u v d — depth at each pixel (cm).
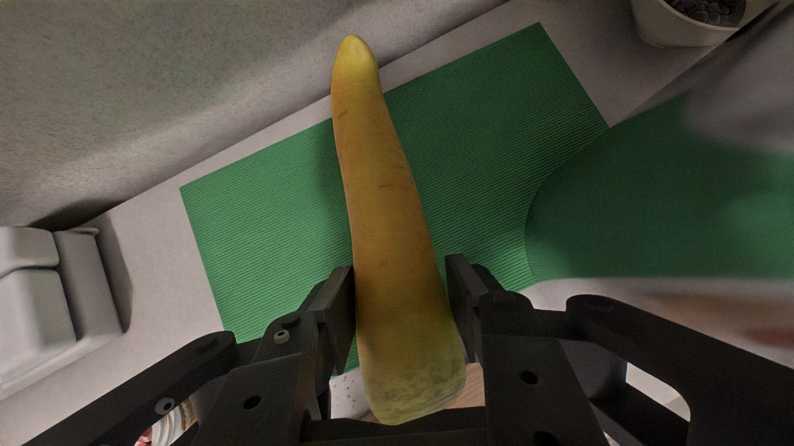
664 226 11.6
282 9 23.1
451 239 28.3
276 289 28.7
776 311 8.4
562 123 29.5
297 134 31.4
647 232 12.5
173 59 22.5
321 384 7.0
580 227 17.7
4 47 17.3
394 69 32.4
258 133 32.3
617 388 5.8
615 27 31.4
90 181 29.0
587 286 18.1
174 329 29.2
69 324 25.2
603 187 15.8
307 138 31.2
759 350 9.4
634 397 5.9
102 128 24.7
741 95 9.3
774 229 8.0
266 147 31.4
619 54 30.8
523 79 30.6
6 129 21.3
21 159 23.8
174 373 5.5
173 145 30.0
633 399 5.9
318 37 26.9
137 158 29.3
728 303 9.7
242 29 23.0
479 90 30.7
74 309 26.3
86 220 33.7
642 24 27.8
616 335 5.1
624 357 5.0
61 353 25.7
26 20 16.8
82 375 29.1
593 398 5.9
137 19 19.2
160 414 5.0
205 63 24.0
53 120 22.3
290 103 32.7
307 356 5.3
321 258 28.9
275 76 28.5
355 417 26.6
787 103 7.9
